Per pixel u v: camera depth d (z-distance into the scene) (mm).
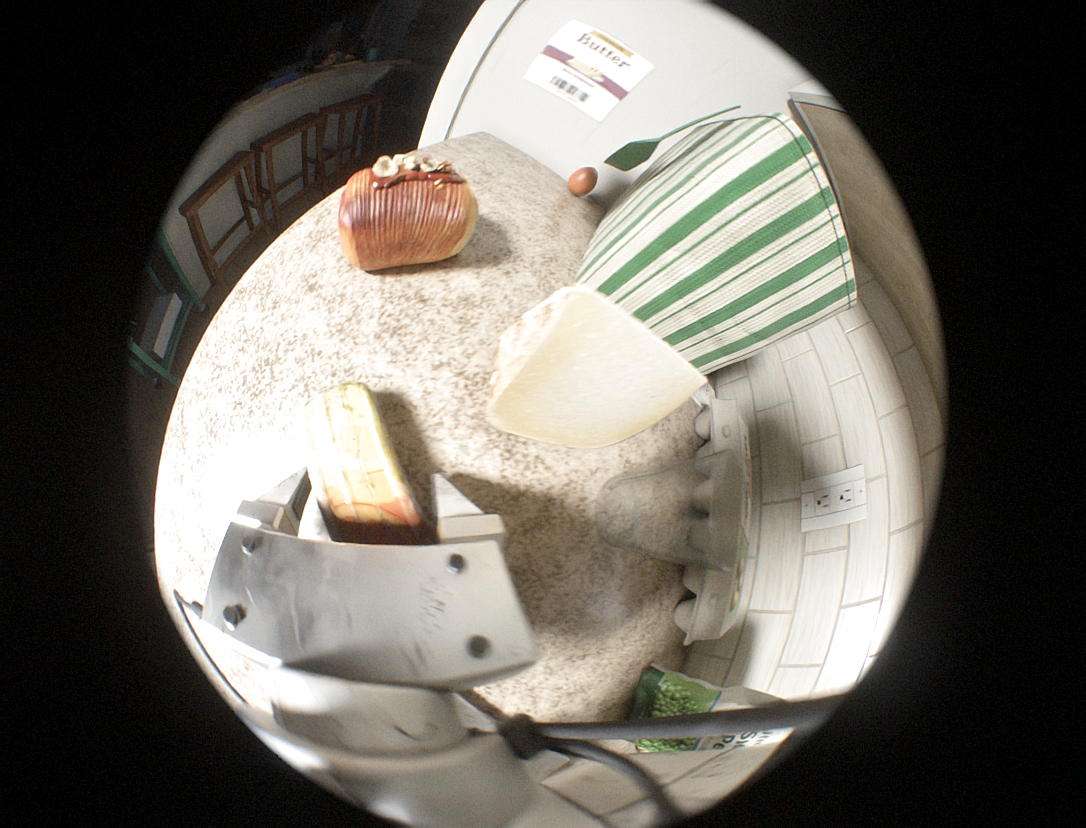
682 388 113
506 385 105
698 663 174
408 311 136
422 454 122
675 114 158
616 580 167
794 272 78
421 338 137
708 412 271
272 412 78
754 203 67
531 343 90
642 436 224
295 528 59
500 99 206
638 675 150
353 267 119
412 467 118
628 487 197
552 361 94
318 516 83
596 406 122
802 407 215
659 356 95
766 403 283
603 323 81
